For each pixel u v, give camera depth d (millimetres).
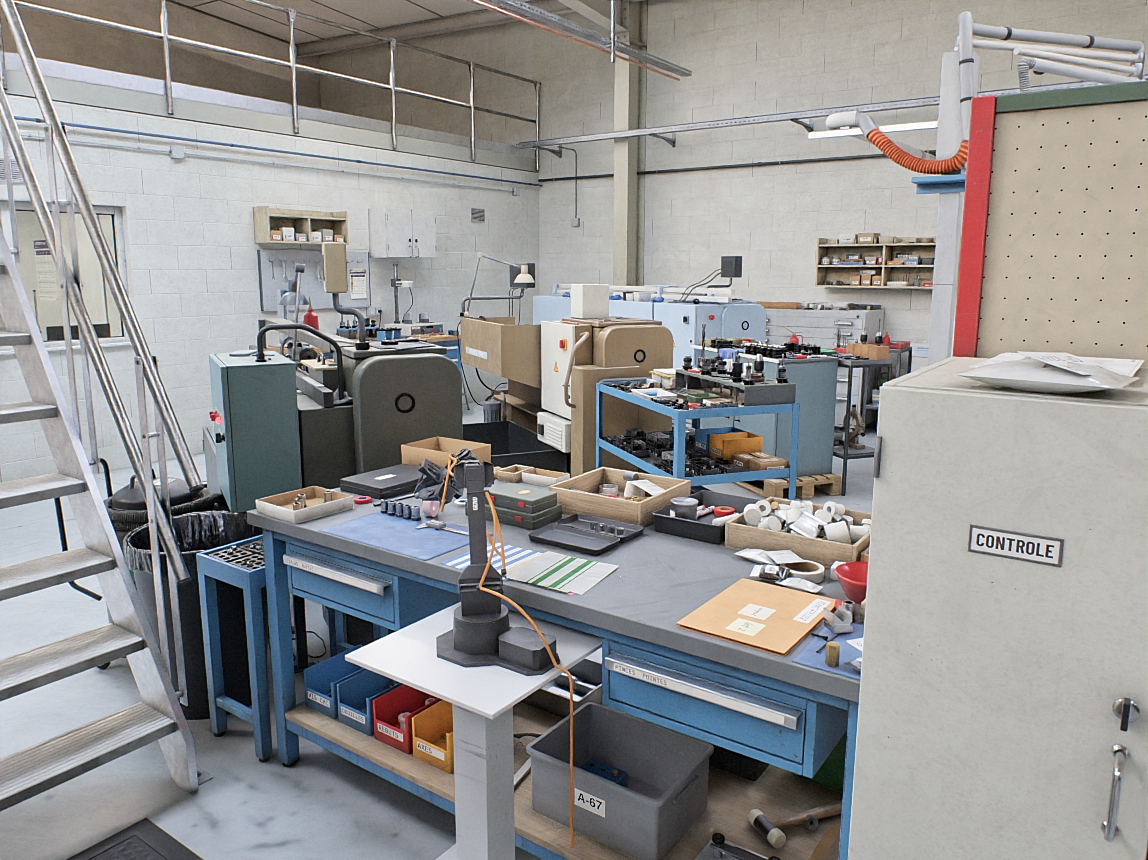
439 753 2338
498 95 11004
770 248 9139
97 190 6418
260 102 7473
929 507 1159
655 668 1778
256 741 2719
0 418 2584
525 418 6522
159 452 2511
